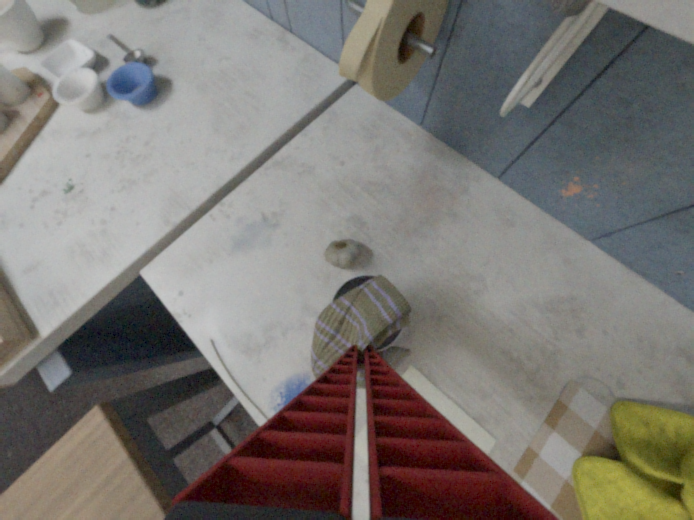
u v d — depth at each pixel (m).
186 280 0.350
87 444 0.287
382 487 0.062
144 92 0.419
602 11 0.181
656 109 0.200
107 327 0.440
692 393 0.278
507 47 0.240
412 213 0.358
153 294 0.471
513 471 0.267
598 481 0.258
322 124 0.412
